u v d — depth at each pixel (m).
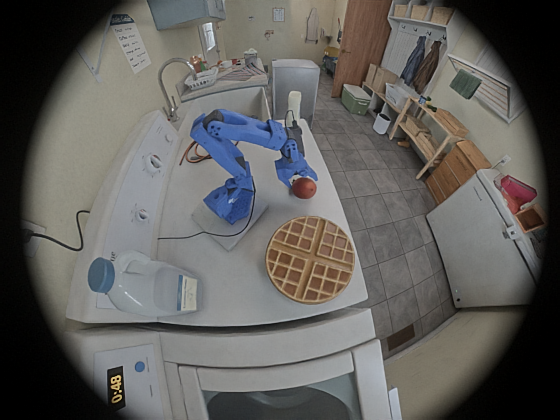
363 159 1.826
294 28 2.880
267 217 0.430
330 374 0.236
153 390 0.165
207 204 0.356
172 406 0.171
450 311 0.948
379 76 1.835
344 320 0.309
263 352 0.273
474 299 0.747
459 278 0.948
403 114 1.667
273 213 0.436
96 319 0.146
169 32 0.541
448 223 1.124
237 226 0.400
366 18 1.287
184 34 0.722
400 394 0.426
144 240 0.336
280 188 0.473
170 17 0.402
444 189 1.389
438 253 1.261
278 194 0.464
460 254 0.968
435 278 1.137
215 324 0.299
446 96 1.165
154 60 0.496
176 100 0.830
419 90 1.434
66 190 0.198
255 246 0.393
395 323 0.983
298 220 0.347
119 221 0.270
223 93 0.919
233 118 0.253
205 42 1.185
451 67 0.930
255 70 1.042
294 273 0.296
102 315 0.160
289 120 0.559
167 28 0.484
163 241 0.386
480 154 0.928
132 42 0.319
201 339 0.276
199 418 0.162
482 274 0.715
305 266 0.301
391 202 1.547
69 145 0.197
